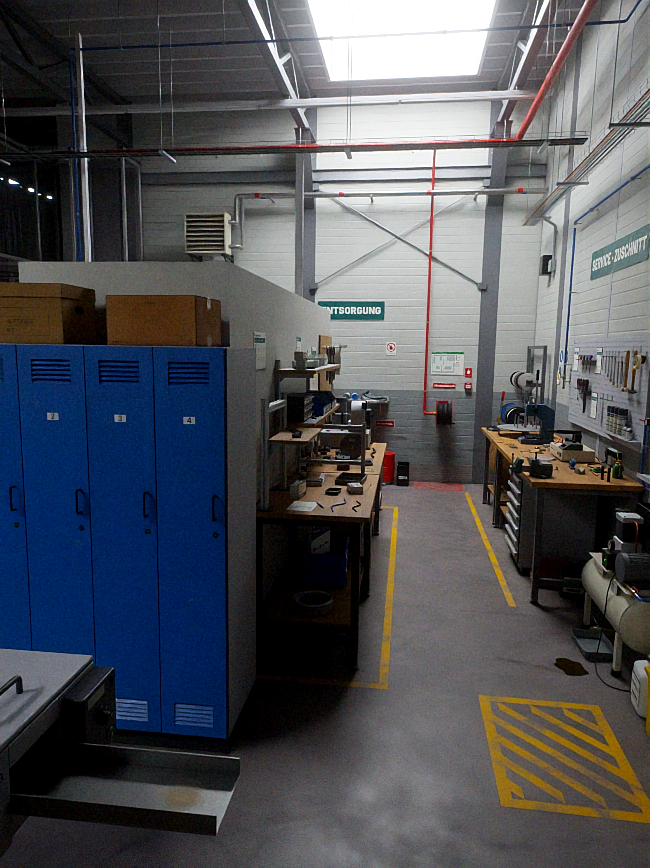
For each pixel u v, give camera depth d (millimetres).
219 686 2740
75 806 1140
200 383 2574
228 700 2766
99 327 3130
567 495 5007
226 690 2749
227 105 6833
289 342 4590
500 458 6362
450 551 5695
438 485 8439
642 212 4555
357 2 6763
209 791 1215
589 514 5005
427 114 8007
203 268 3021
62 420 2665
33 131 9753
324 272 8448
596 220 5677
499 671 3591
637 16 4840
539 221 8008
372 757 2823
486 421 8437
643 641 3394
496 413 8408
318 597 3911
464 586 4861
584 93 6256
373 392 8585
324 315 6443
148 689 2788
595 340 5458
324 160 8249
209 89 8081
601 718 3153
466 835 2386
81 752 1302
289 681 3448
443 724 3078
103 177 8667
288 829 2401
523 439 6131
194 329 2644
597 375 5366
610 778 2718
